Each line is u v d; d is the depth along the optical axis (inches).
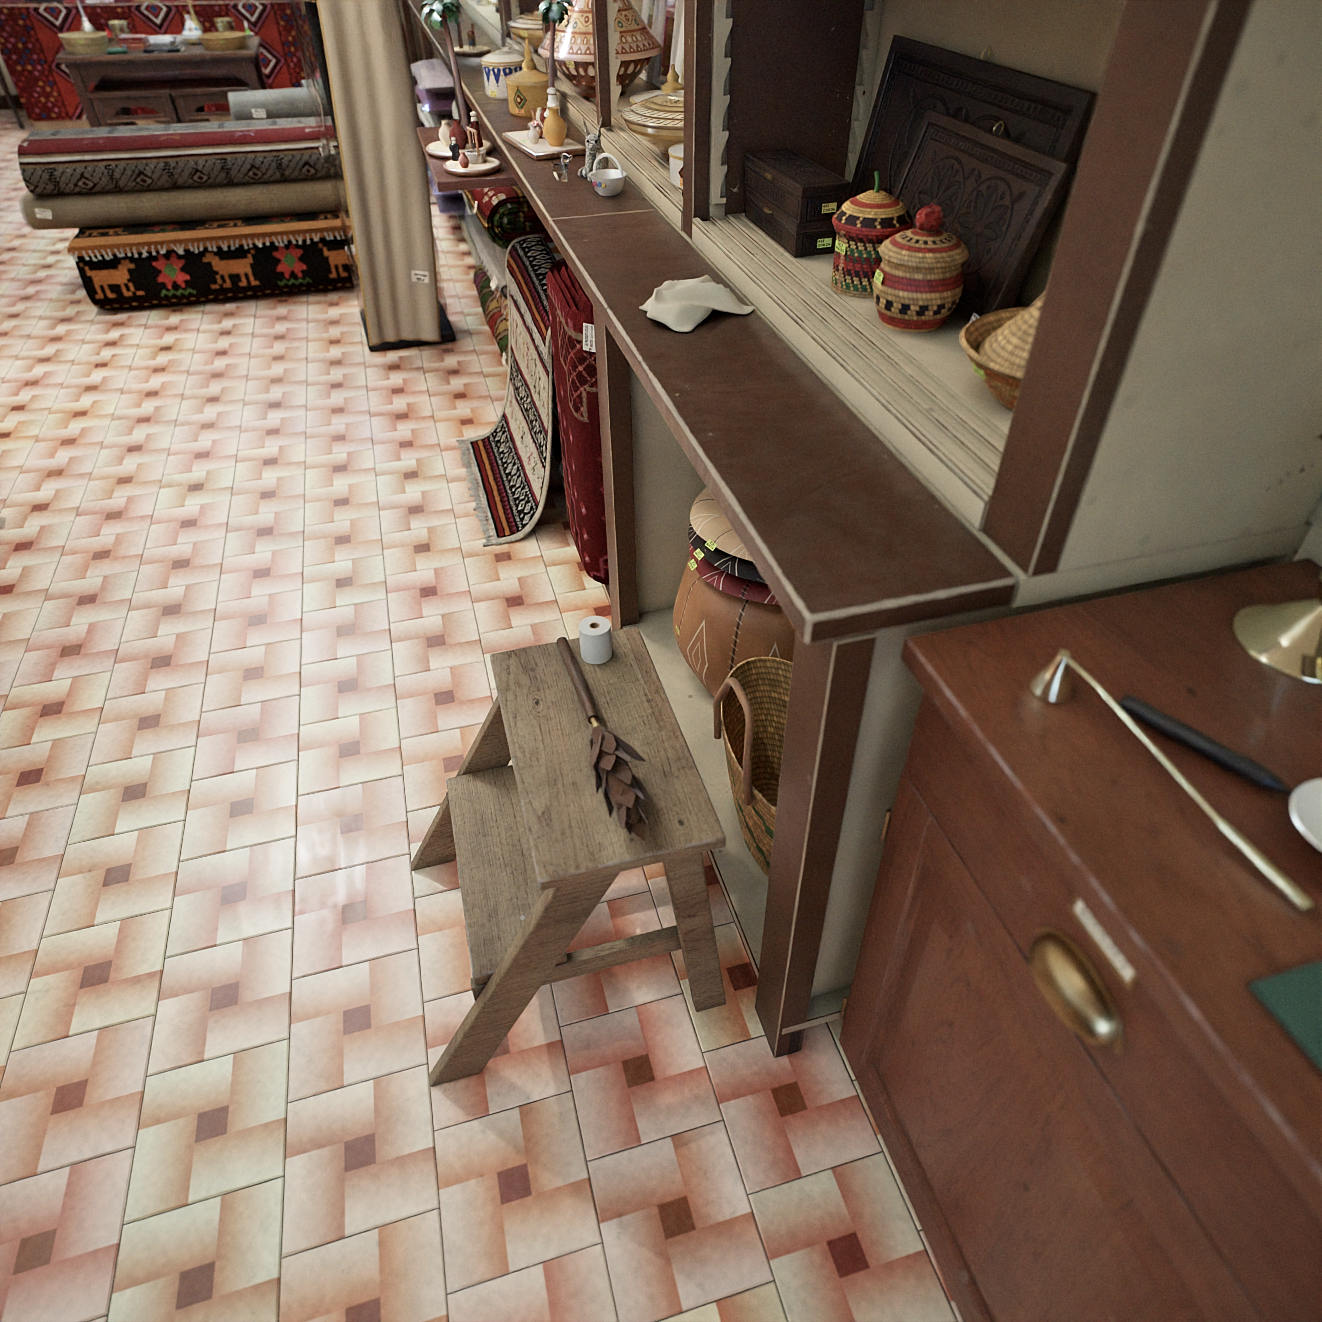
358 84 112.27
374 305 127.03
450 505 101.73
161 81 211.52
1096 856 25.86
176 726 75.82
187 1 230.06
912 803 36.64
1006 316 43.11
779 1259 46.67
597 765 46.65
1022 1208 34.35
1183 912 24.49
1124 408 30.02
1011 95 47.19
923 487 38.90
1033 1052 31.72
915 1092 42.24
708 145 60.87
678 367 48.43
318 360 131.74
